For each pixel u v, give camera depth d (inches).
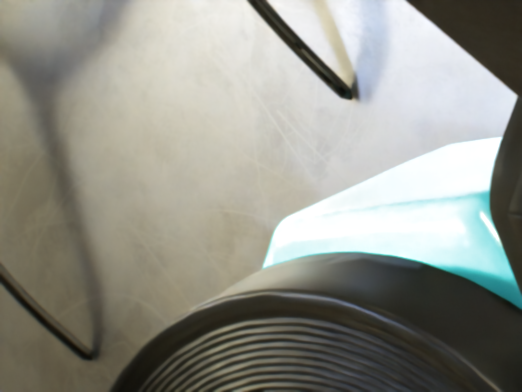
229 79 15.63
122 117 16.66
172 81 16.15
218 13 15.68
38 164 17.62
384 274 8.82
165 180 16.29
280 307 8.78
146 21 16.35
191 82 15.97
